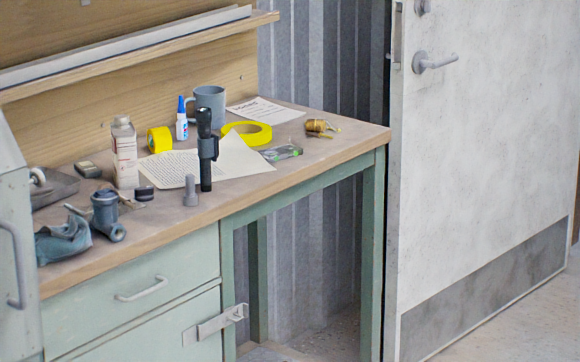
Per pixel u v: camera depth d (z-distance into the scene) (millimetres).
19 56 2609
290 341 3789
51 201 2564
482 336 3807
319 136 2959
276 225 3588
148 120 2968
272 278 3643
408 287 3464
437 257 3544
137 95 2918
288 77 3474
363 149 2935
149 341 2515
